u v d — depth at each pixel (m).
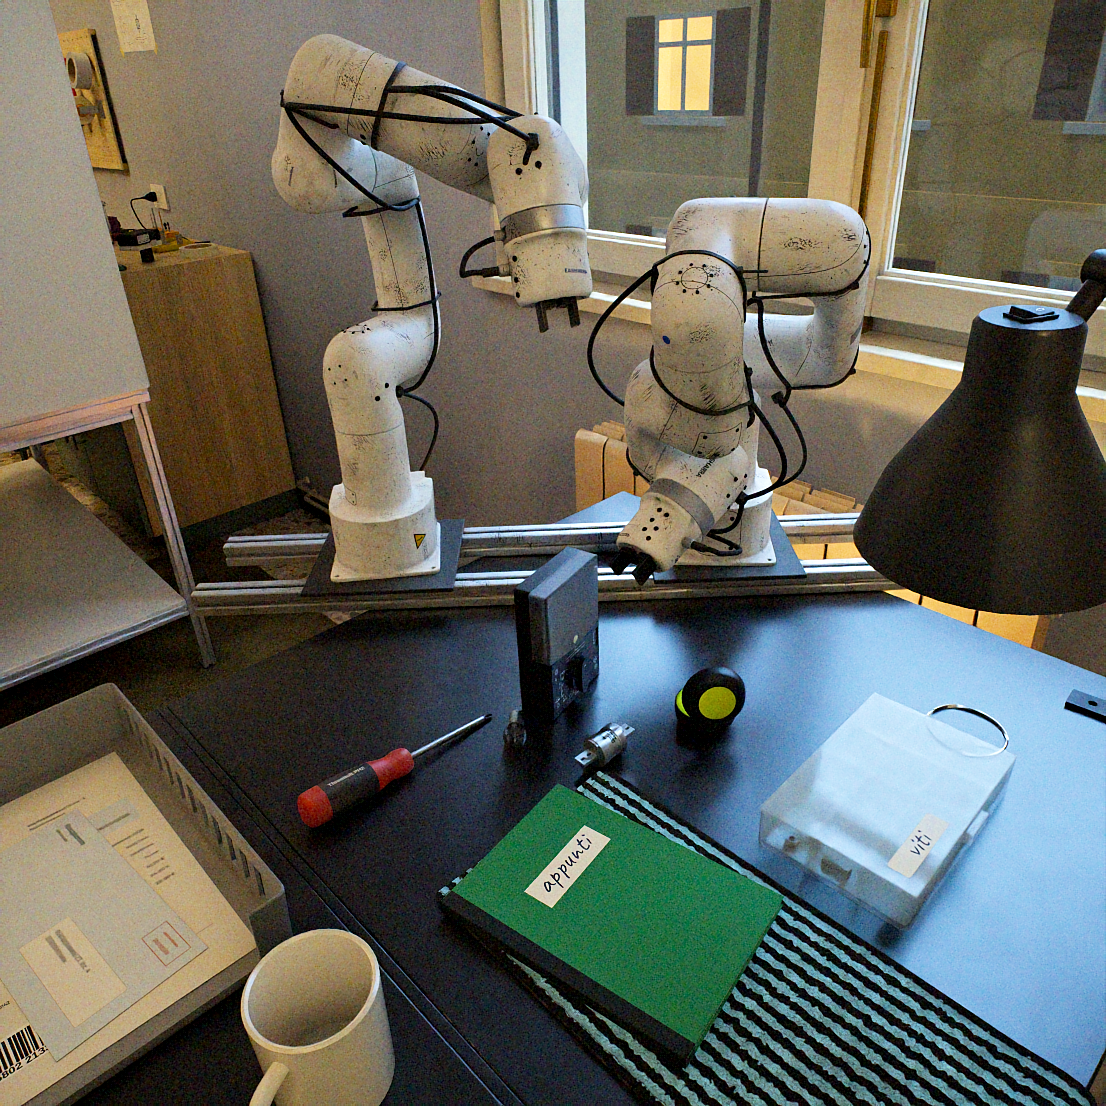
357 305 2.338
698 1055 0.552
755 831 0.718
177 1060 0.564
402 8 1.792
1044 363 0.457
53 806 0.763
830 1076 0.537
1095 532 0.471
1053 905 0.644
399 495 1.017
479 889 0.659
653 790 0.763
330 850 0.716
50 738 0.797
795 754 0.797
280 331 2.726
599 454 1.657
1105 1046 0.550
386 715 0.866
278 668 0.941
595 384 1.777
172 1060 0.564
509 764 0.798
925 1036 0.557
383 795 0.769
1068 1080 0.526
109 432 2.615
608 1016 0.572
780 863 0.688
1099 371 1.165
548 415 1.921
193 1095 0.544
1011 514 0.470
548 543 1.139
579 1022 0.574
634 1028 0.559
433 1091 0.542
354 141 0.873
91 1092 0.547
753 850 0.701
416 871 0.694
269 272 2.639
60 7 3.086
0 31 1.499
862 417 1.364
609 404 1.768
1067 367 0.460
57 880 0.690
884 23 1.159
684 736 0.824
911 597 1.272
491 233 1.845
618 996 0.578
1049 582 0.471
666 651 0.944
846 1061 0.545
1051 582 0.471
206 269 2.580
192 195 2.840
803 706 0.856
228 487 2.859
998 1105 0.517
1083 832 0.704
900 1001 0.578
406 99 0.769
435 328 1.016
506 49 1.663
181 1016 0.578
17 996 0.601
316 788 0.732
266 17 2.164
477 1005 0.591
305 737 0.841
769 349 0.916
